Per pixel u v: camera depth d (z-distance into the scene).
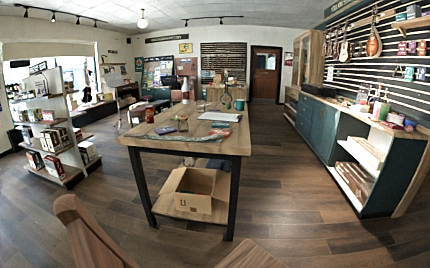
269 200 1.510
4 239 0.690
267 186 1.713
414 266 0.540
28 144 1.448
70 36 3.301
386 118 1.028
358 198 1.217
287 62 5.493
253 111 4.960
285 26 4.943
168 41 5.922
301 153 2.402
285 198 1.519
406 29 0.833
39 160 1.563
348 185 1.413
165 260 0.941
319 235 1.066
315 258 0.889
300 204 1.421
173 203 1.210
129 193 1.572
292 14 3.713
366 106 1.442
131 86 5.751
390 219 1.016
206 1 3.314
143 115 2.997
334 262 0.824
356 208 1.149
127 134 0.915
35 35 2.317
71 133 1.534
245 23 5.063
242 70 5.885
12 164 1.775
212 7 3.705
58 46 3.047
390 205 1.001
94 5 2.644
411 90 0.916
